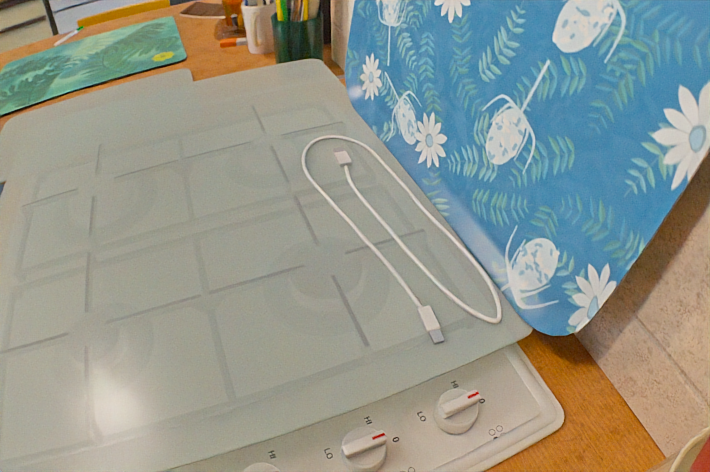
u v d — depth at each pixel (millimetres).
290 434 321
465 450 312
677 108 212
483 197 400
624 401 340
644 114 234
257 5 787
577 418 332
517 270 370
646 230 237
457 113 413
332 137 540
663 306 282
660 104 222
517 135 344
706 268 240
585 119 278
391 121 537
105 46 946
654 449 305
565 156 302
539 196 334
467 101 396
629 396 332
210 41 933
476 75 376
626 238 262
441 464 304
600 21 247
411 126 496
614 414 332
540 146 323
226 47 899
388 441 318
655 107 226
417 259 396
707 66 189
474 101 386
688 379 268
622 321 327
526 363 365
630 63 235
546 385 350
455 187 438
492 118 369
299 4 698
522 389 347
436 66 429
